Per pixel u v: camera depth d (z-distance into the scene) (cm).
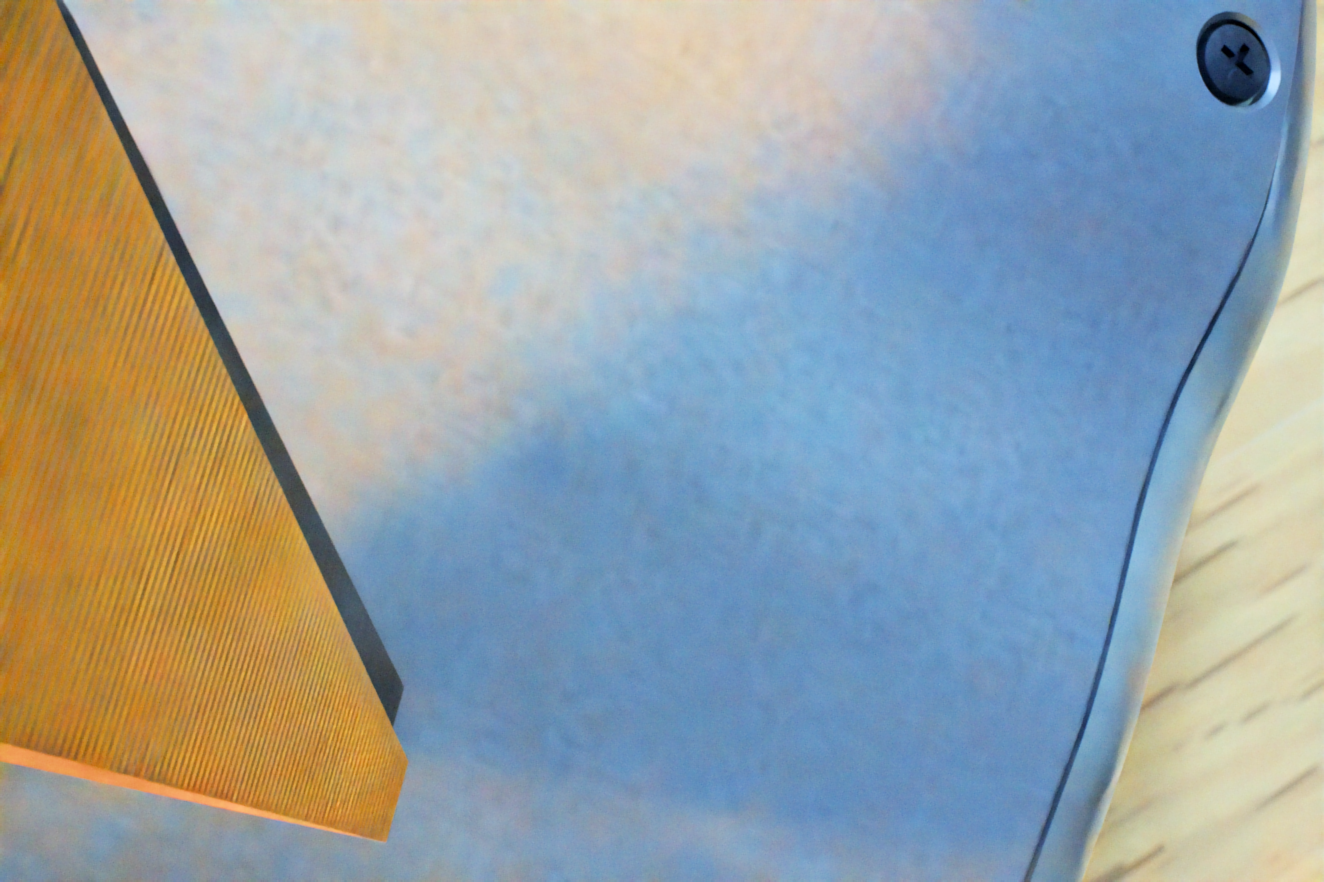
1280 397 16.7
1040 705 12.0
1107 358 12.7
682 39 11.9
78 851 10.2
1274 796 16.3
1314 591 16.6
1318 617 16.6
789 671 11.5
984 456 12.2
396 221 11.1
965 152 12.4
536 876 10.9
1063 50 12.5
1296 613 16.5
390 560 10.9
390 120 11.3
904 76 12.2
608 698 11.2
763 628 11.5
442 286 11.2
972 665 11.9
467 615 11.0
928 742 11.8
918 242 12.3
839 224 12.2
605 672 11.2
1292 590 16.5
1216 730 16.2
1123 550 12.5
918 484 12.0
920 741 11.7
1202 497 16.4
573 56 11.7
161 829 10.3
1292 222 13.1
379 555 10.8
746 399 11.7
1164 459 12.7
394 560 10.9
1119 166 12.6
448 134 11.4
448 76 11.5
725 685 11.4
